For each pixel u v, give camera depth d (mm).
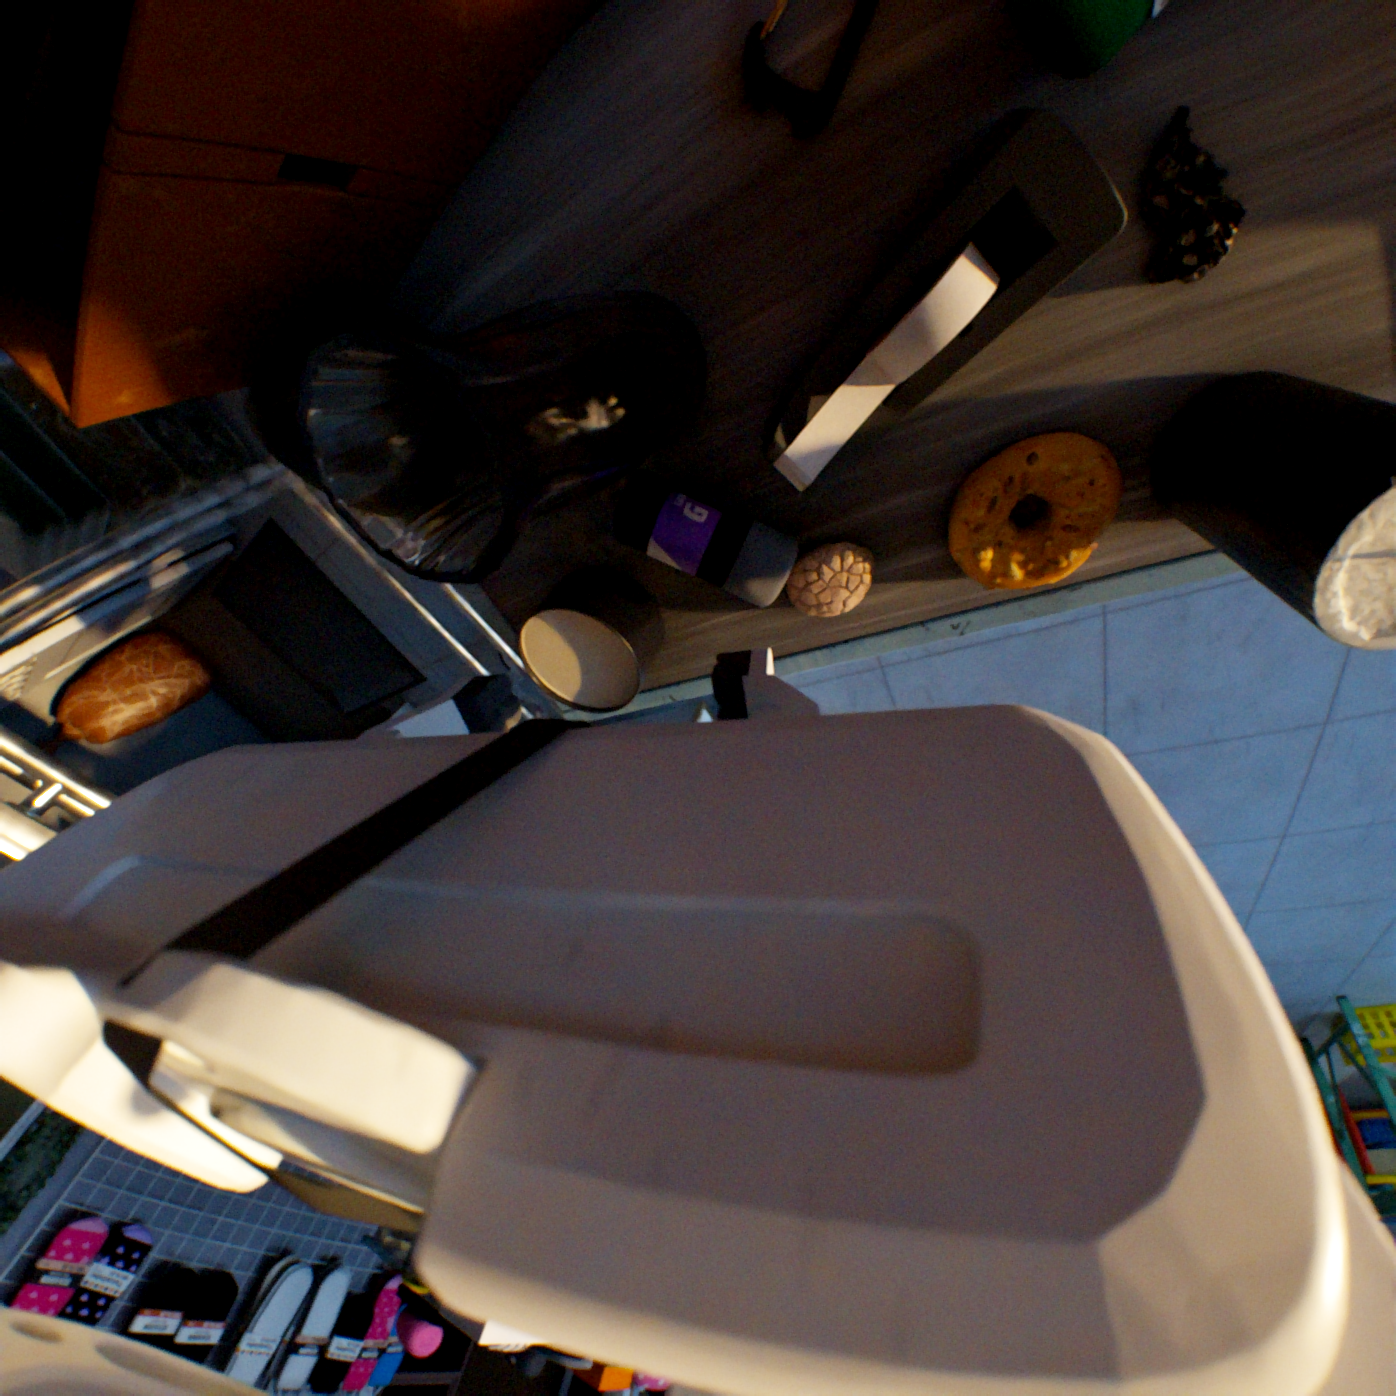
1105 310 196
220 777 102
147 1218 878
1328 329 171
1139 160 160
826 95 173
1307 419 148
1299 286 166
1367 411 132
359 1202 56
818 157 190
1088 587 278
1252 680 882
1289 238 157
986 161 145
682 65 179
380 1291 1159
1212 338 189
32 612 497
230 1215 1000
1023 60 152
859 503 285
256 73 117
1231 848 1181
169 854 79
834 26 160
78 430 862
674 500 277
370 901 65
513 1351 577
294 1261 1021
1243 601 796
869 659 1108
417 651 1531
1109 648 931
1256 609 797
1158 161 152
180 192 133
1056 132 129
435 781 74
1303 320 172
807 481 224
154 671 1790
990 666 1035
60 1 99
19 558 850
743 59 171
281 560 1405
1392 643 140
